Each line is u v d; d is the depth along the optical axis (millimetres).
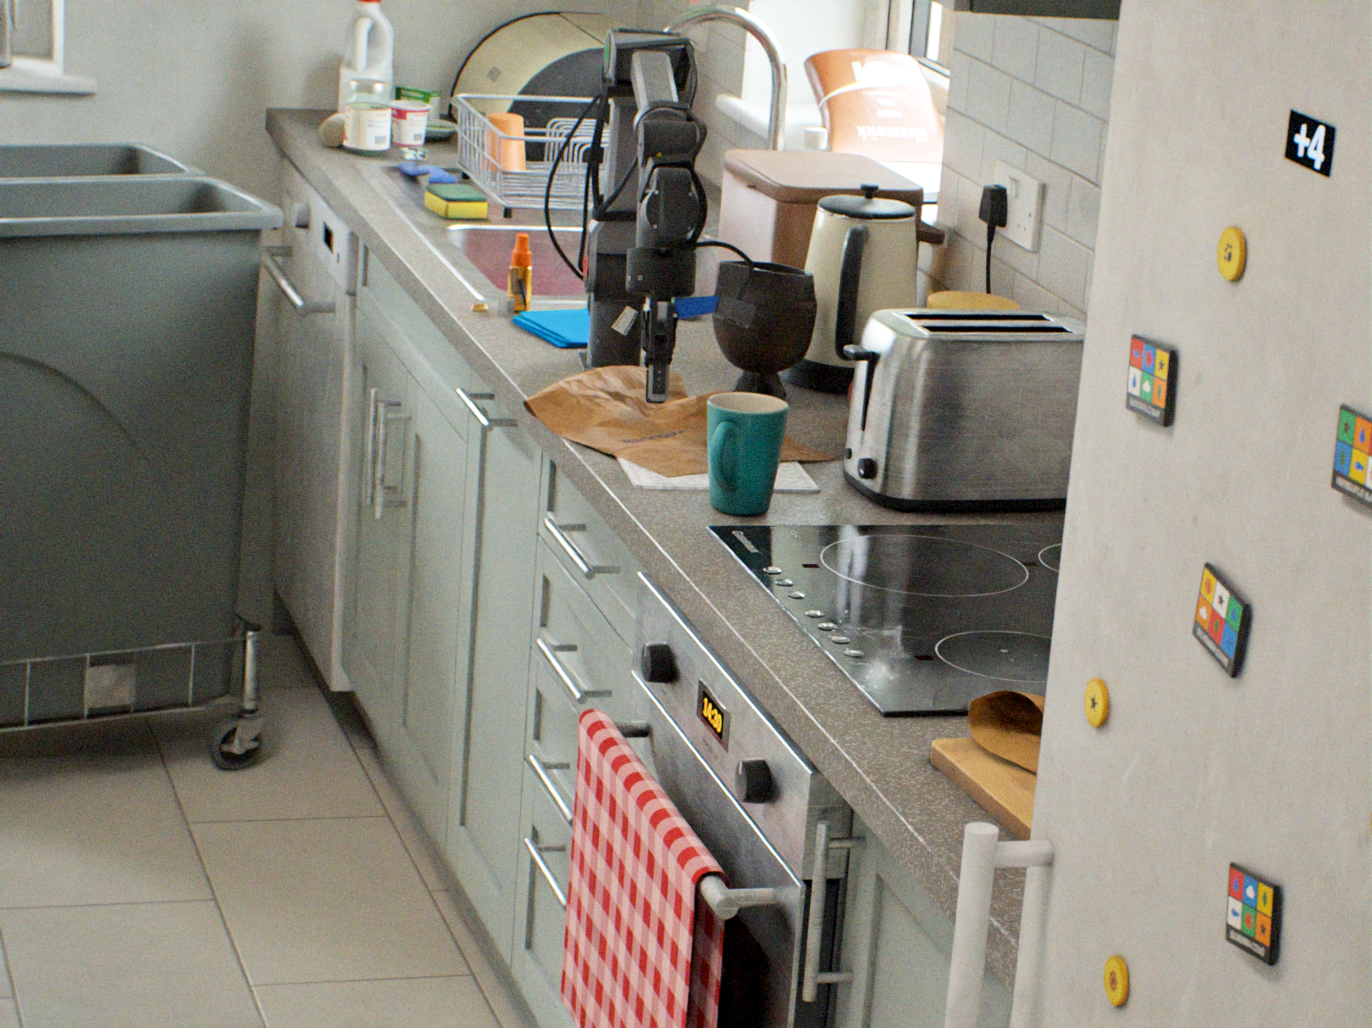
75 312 4965
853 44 5349
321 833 5141
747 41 5291
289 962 4683
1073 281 4083
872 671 3167
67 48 5591
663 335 3768
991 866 2300
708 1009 3240
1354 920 1902
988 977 2763
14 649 5091
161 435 5104
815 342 4201
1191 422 2093
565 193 5144
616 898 3433
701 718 3364
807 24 5314
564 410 3917
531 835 4225
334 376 5341
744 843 3239
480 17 5798
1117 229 2194
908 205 4225
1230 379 2040
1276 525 1985
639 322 4185
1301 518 1954
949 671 3189
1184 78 2093
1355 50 1882
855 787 2938
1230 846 2052
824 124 4950
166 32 5635
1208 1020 2086
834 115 4937
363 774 5393
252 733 5346
